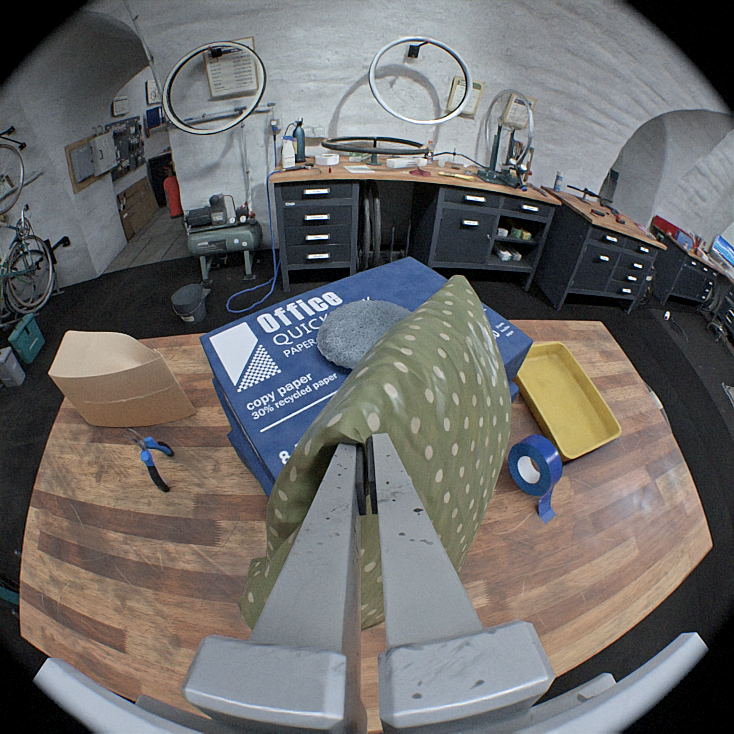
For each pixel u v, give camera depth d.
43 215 1.805
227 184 2.223
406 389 0.142
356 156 1.905
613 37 0.644
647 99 1.076
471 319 0.243
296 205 1.788
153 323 2.004
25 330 1.575
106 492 0.406
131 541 0.359
